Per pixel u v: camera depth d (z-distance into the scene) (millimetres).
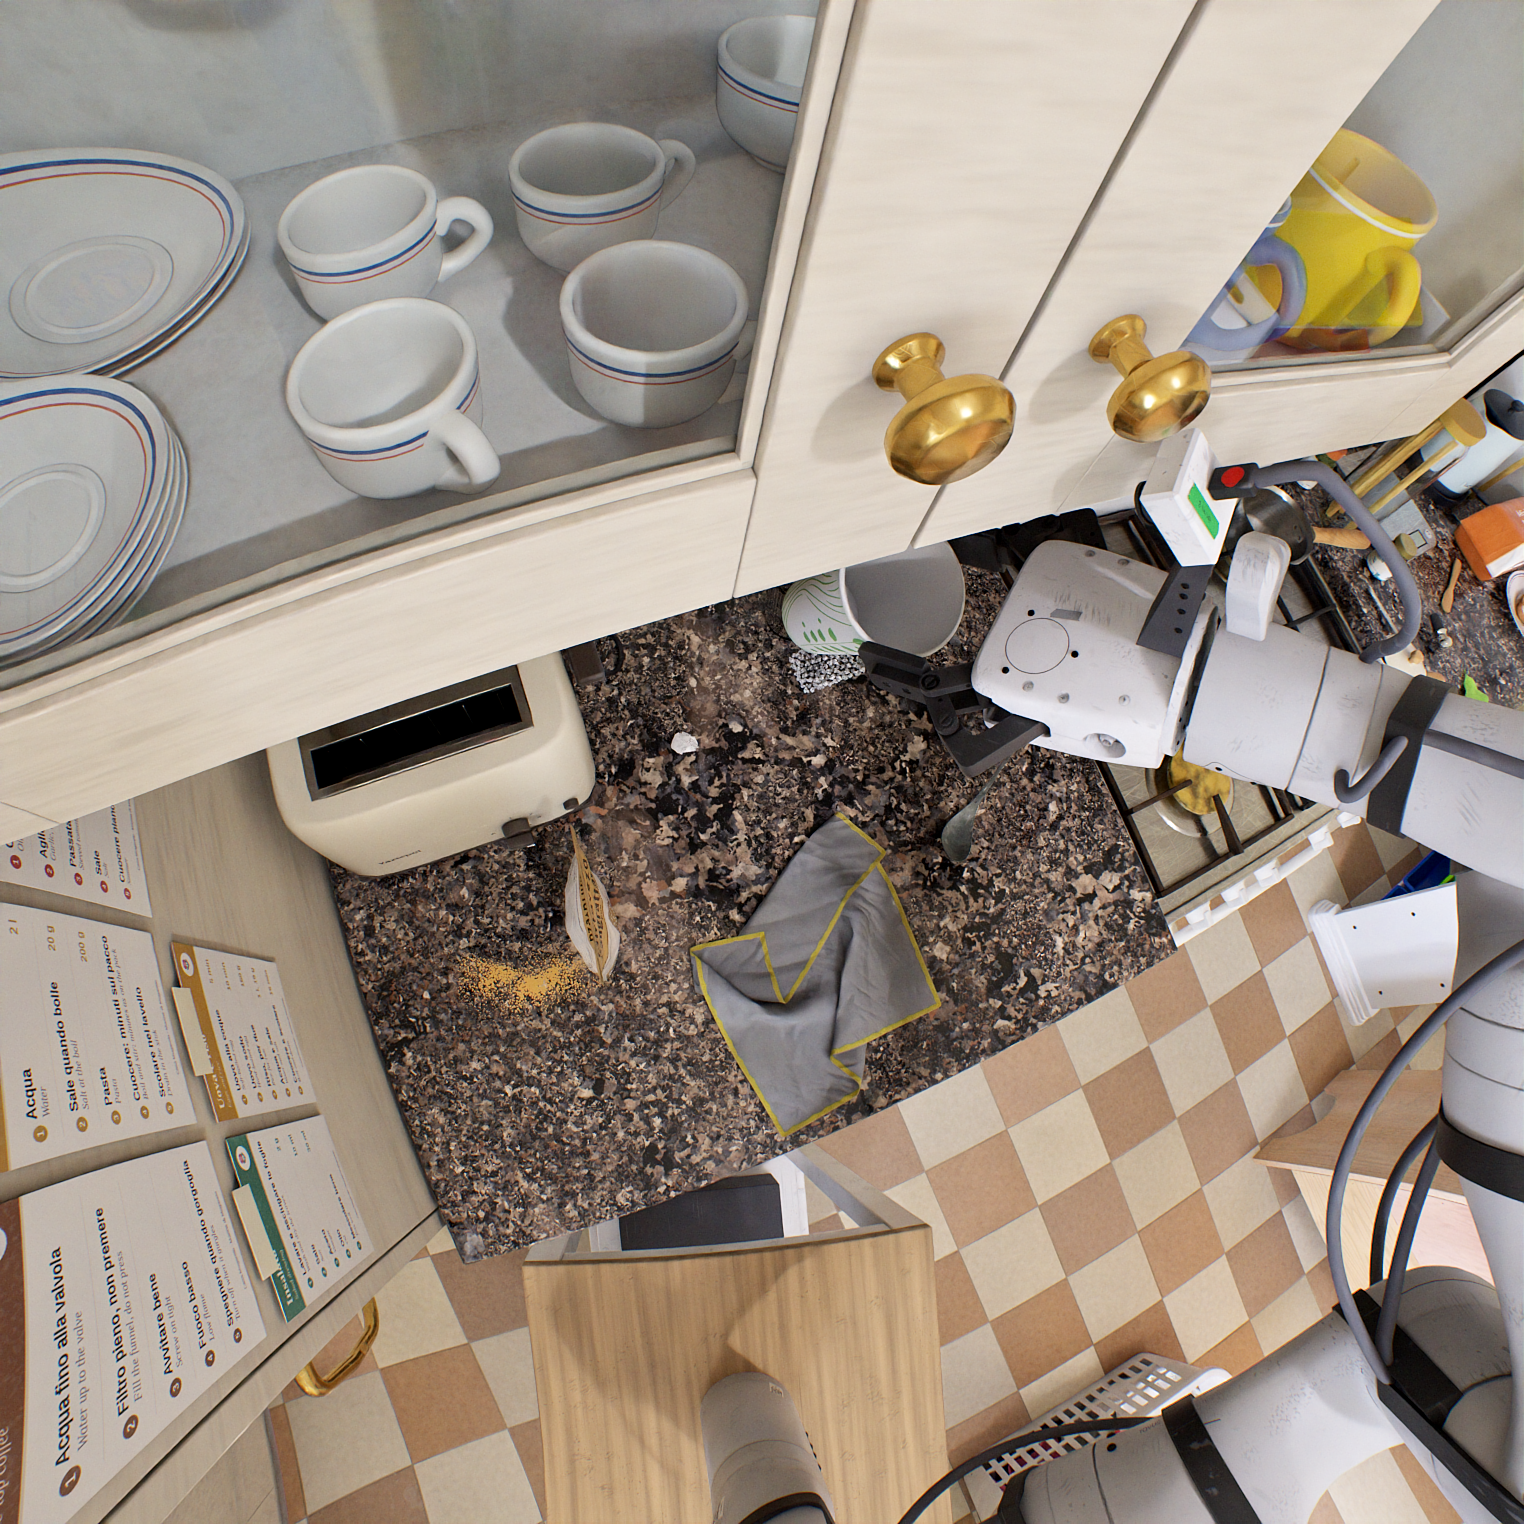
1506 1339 282
